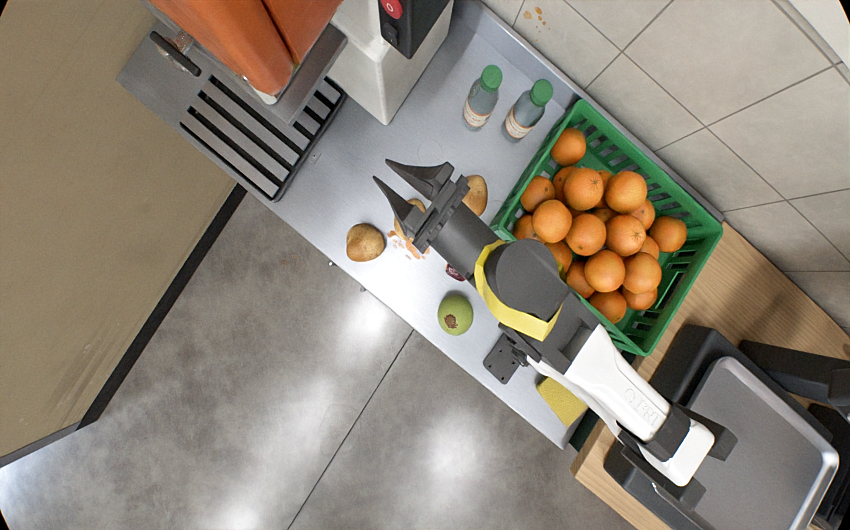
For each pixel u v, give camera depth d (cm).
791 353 65.6
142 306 133.4
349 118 78.4
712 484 65.0
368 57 54.3
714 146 64.3
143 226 110.6
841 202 55.9
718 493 65.0
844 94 43.9
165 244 125.1
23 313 89.4
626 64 63.0
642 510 74.9
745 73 50.8
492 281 30.9
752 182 64.9
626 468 67.6
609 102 72.9
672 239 74.8
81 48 68.4
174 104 76.2
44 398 113.3
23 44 59.3
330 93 75.3
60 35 64.0
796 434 66.2
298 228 77.4
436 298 78.9
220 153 73.7
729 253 77.0
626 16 56.0
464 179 34.5
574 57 69.6
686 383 67.1
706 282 76.6
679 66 56.7
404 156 79.0
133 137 89.9
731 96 54.9
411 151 79.1
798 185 59.1
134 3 72.5
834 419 71.4
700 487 36.8
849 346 78.5
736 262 77.1
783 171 58.9
